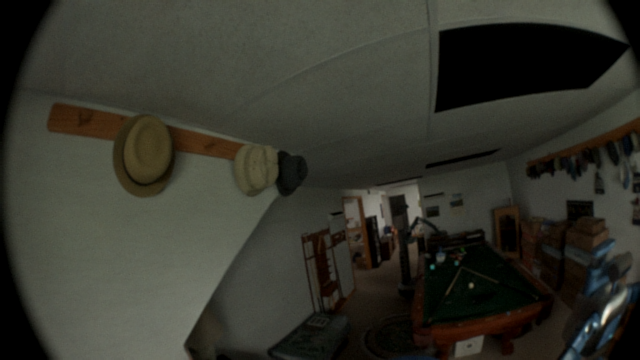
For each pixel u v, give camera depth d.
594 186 0.888
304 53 0.422
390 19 0.330
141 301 0.337
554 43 0.241
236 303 1.539
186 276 0.507
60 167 0.176
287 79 0.512
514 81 0.530
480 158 2.795
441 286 1.969
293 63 0.452
